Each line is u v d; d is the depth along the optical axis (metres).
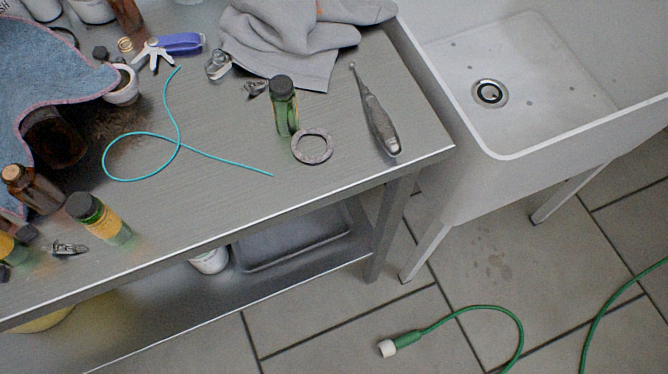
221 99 0.662
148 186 0.600
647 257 1.472
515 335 1.360
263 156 0.623
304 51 0.663
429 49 1.113
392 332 1.357
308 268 1.128
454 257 1.460
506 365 1.318
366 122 0.650
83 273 0.549
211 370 1.302
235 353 1.323
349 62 0.696
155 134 0.631
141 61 0.689
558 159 0.762
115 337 1.049
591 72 1.078
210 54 0.697
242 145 0.630
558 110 1.043
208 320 1.070
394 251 1.465
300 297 1.396
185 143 0.629
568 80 1.081
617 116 0.663
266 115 0.652
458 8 1.054
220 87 0.671
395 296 1.403
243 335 1.345
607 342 1.355
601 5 0.994
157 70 0.682
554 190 1.570
